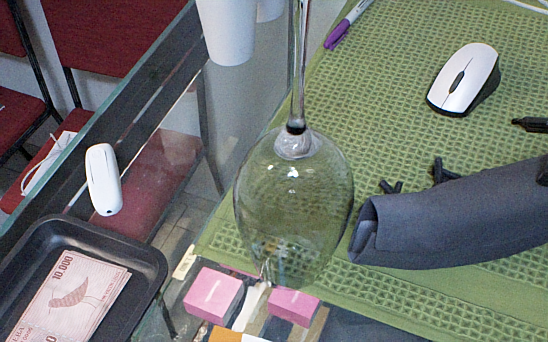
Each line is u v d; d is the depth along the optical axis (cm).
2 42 116.6
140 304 34.1
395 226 28.9
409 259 32.9
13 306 37.7
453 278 34.5
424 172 39.2
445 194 28.4
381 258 33.5
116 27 98.7
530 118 39.2
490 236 30.1
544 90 42.0
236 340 34.4
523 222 29.2
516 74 43.3
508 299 33.3
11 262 37.4
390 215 28.2
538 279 33.8
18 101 128.1
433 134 41.0
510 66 43.9
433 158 39.8
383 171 39.7
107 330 35.8
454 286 34.2
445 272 34.8
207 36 46.0
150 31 96.1
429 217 28.3
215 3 41.8
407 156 40.2
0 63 141.8
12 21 110.6
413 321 33.4
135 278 37.6
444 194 28.4
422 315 33.5
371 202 29.3
